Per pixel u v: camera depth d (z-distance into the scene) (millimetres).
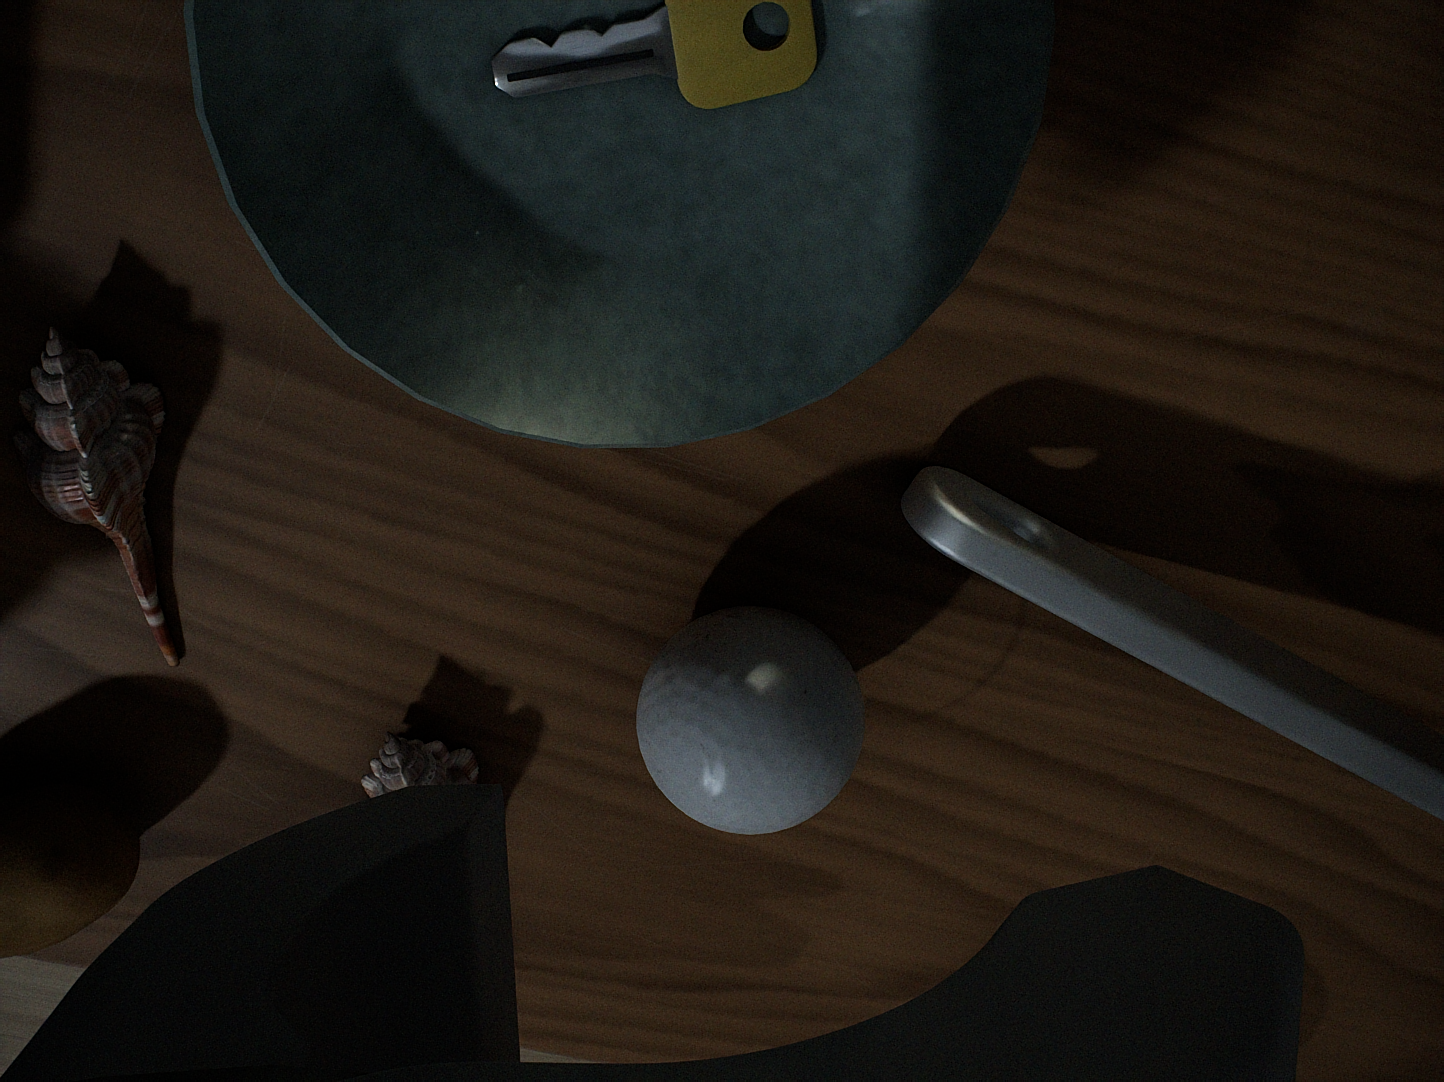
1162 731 342
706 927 356
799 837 345
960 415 297
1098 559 301
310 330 274
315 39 235
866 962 367
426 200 254
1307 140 277
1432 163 282
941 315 286
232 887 154
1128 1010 130
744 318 263
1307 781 354
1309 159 279
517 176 258
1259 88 271
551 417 258
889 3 246
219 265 266
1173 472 308
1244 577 323
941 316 286
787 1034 376
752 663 283
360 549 297
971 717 334
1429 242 289
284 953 139
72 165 255
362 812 183
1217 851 362
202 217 262
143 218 261
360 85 244
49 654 301
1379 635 335
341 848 166
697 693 283
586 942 354
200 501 288
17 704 306
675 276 266
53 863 293
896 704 330
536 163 258
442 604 305
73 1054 124
